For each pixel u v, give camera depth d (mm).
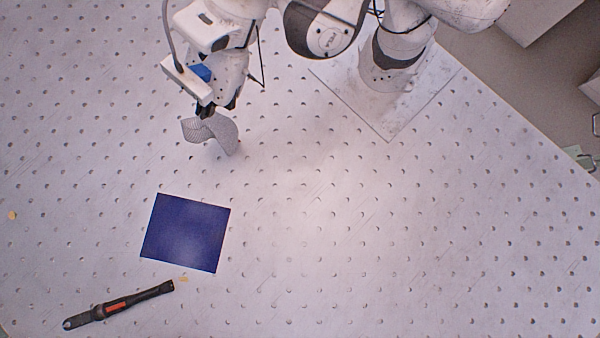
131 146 855
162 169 845
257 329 781
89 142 856
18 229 819
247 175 842
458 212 827
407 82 830
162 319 784
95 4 923
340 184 839
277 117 868
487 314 787
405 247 813
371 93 871
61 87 882
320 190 836
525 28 1632
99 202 831
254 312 787
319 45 408
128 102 875
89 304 790
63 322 758
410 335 779
